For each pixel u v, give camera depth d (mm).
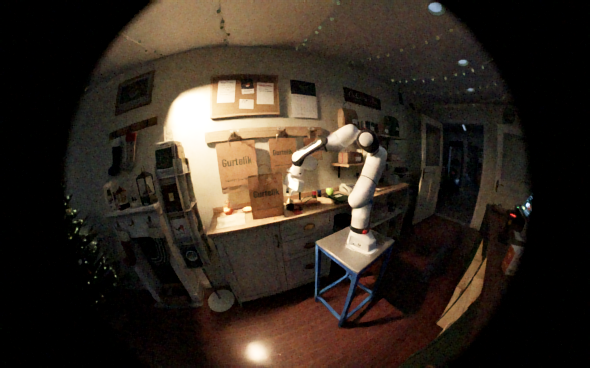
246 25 627
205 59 804
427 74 1019
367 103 1538
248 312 1011
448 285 806
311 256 1211
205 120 967
